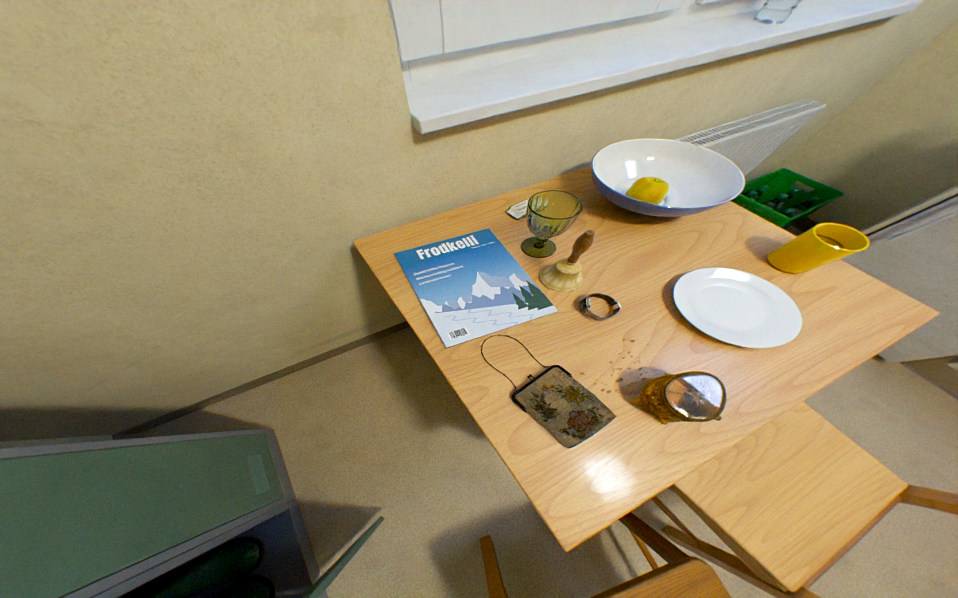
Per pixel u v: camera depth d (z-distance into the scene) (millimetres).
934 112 1070
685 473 384
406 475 989
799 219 1506
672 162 672
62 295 484
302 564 820
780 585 529
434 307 524
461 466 1000
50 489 468
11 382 603
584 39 594
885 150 1205
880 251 982
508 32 507
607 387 447
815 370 455
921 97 1074
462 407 1106
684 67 591
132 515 541
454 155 572
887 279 1006
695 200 624
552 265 553
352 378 1174
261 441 963
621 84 593
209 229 491
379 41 366
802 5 723
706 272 542
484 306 524
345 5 325
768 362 463
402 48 463
